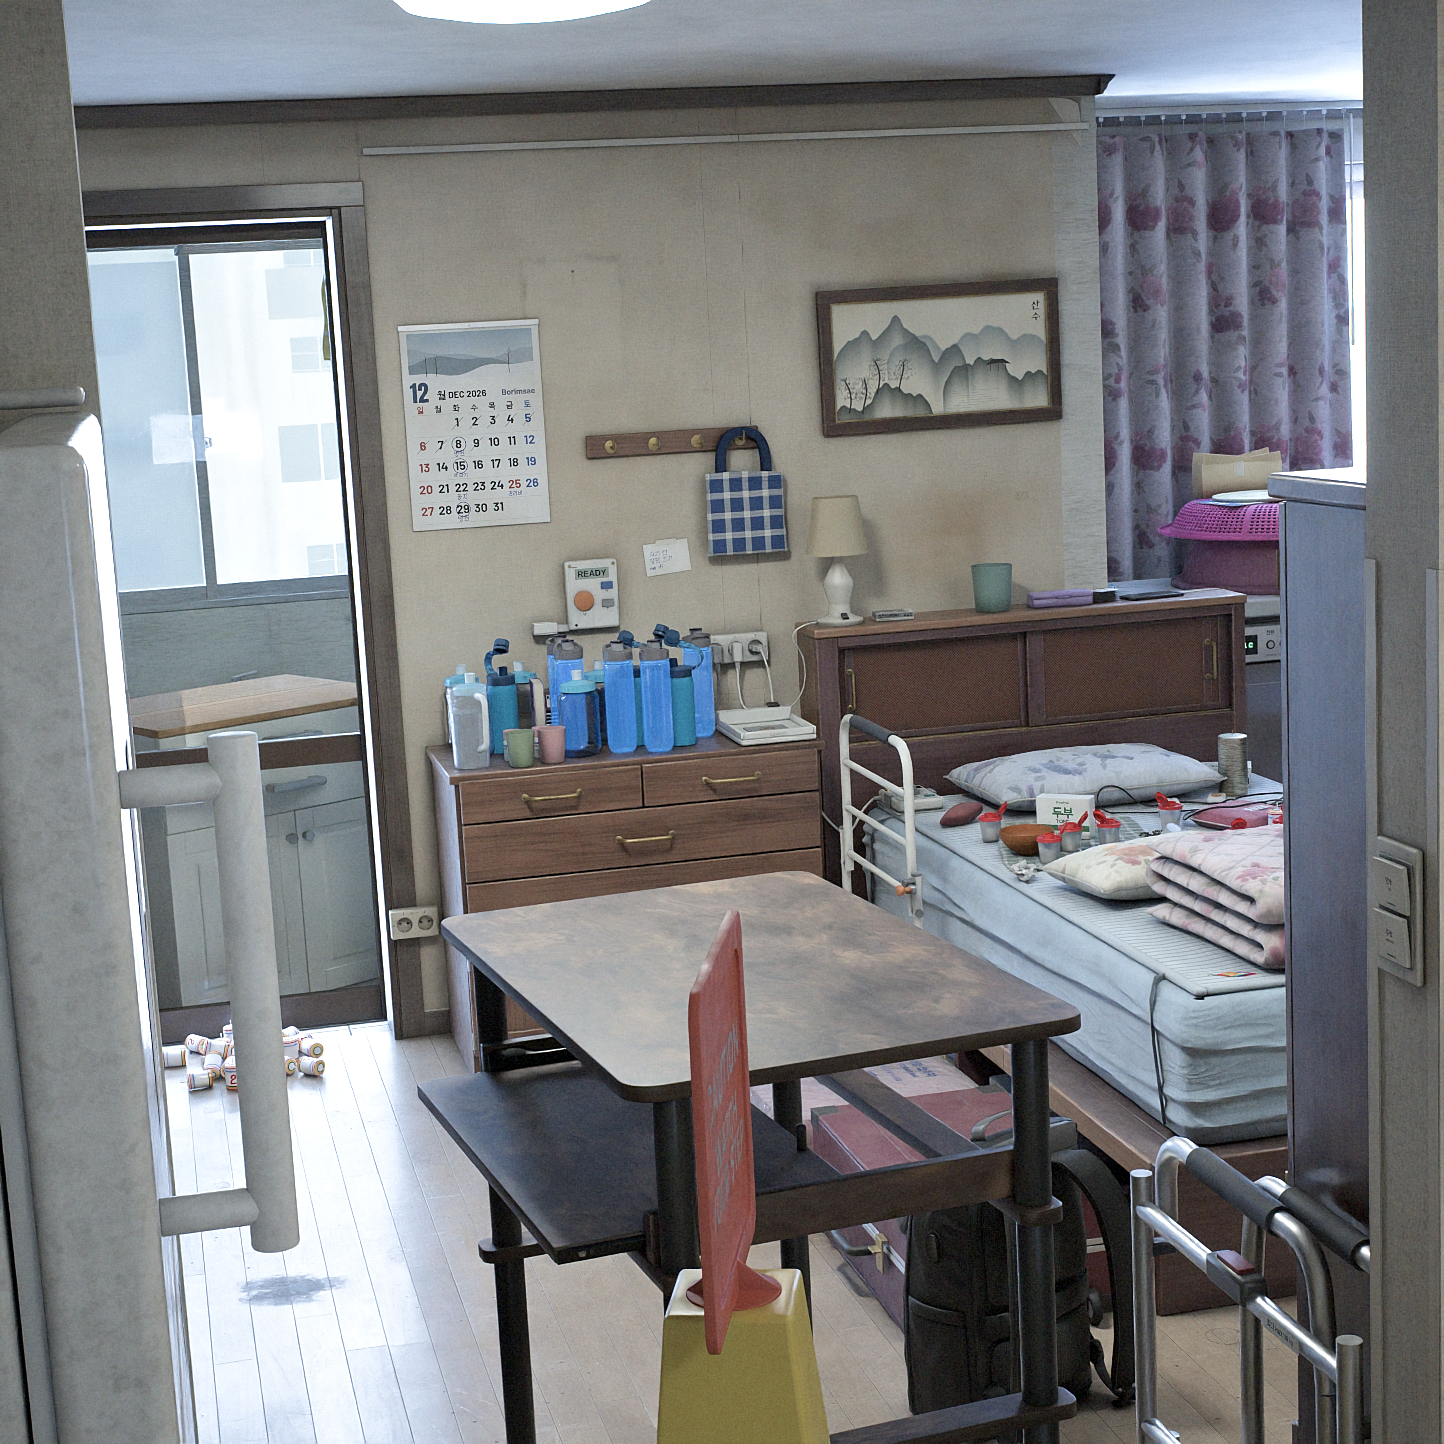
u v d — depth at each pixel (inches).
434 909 236.12
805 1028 99.97
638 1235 98.09
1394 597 80.65
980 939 203.41
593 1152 107.98
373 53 189.85
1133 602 240.81
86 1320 40.97
